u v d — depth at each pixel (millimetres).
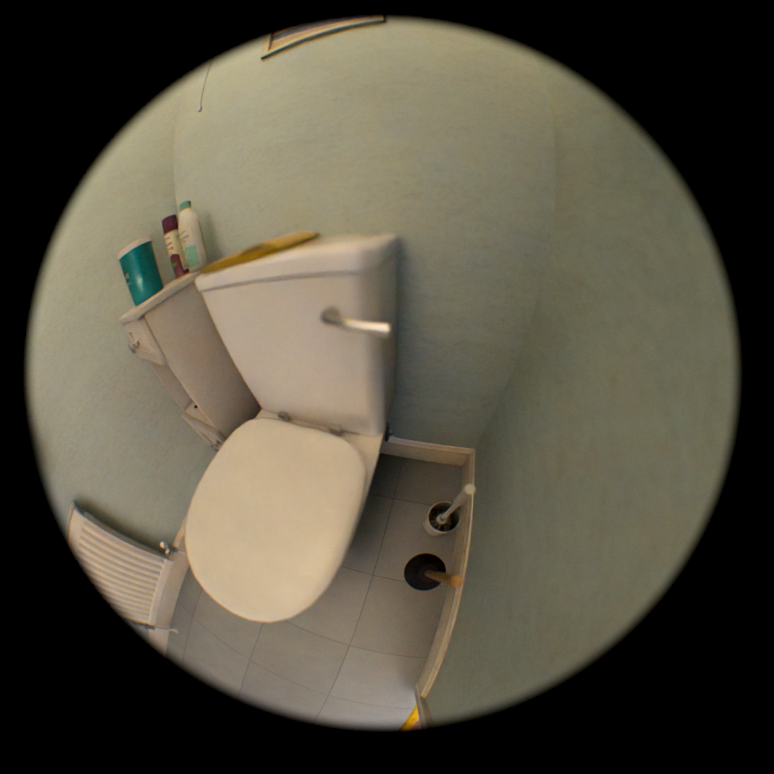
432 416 667
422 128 202
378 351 334
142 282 254
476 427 654
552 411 276
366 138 232
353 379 364
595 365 181
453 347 489
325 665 206
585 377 200
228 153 242
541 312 339
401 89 142
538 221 260
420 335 491
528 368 391
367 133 224
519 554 230
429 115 179
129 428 327
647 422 87
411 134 215
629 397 117
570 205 181
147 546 245
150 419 412
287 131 220
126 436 312
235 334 365
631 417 110
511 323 409
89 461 150
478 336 453
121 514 209
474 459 703
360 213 339
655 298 76
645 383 96
